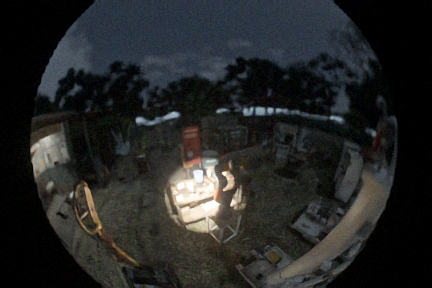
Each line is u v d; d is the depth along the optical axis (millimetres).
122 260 383
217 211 1417
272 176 3507
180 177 3720
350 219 139
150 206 2317
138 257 923
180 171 4102
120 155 5327
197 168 4322
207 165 3357
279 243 1272
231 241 1539
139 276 356
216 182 2128
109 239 410
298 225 1384
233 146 4323
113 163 4355
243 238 1574
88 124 3158
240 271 797
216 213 1432
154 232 1609
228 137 4219
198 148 3321
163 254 1164
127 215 1840
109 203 1990
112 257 302
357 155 1302
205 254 1280
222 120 5196
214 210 1541
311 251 301
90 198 450
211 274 881
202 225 1939
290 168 3298
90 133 3931
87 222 309
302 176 3184
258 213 2140
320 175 2948
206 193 1834
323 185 2411
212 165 3358
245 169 4117
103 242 339
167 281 455
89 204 405
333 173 2779
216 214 1426
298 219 1511
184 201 1632
